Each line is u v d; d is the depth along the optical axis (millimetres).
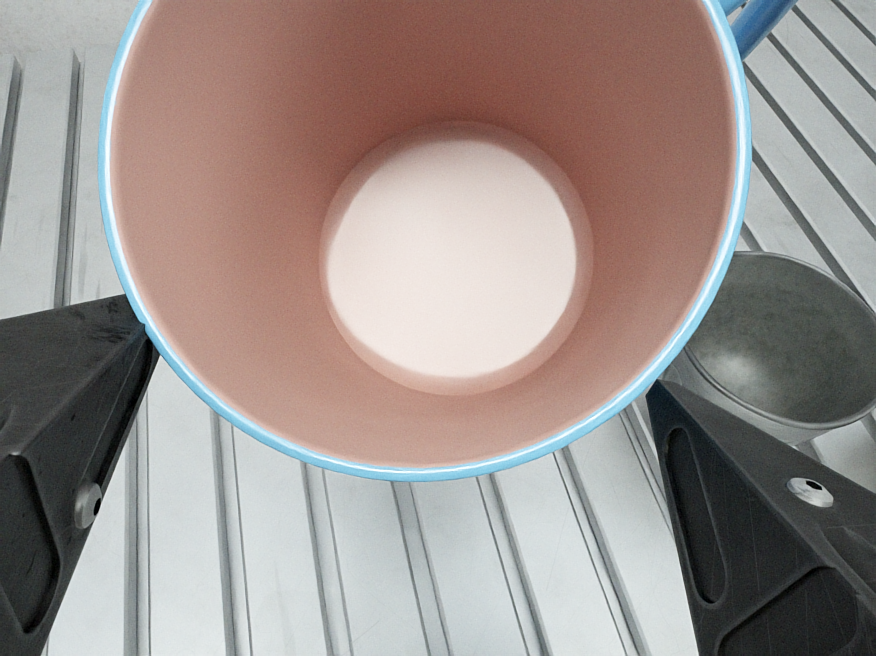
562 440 89
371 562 283
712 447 101
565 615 274
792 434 244
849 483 97
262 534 287
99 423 83
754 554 87
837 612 74
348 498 297
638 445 329
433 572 282
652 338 95
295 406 112
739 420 111
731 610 90
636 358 95
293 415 106
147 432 312
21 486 65
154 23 97
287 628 267
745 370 315
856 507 90
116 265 95
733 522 93
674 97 107
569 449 316
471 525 293
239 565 292
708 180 96
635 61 115
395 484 314
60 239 377
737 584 90
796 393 296
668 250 113
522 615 284
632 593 279
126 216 98
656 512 299
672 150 113
